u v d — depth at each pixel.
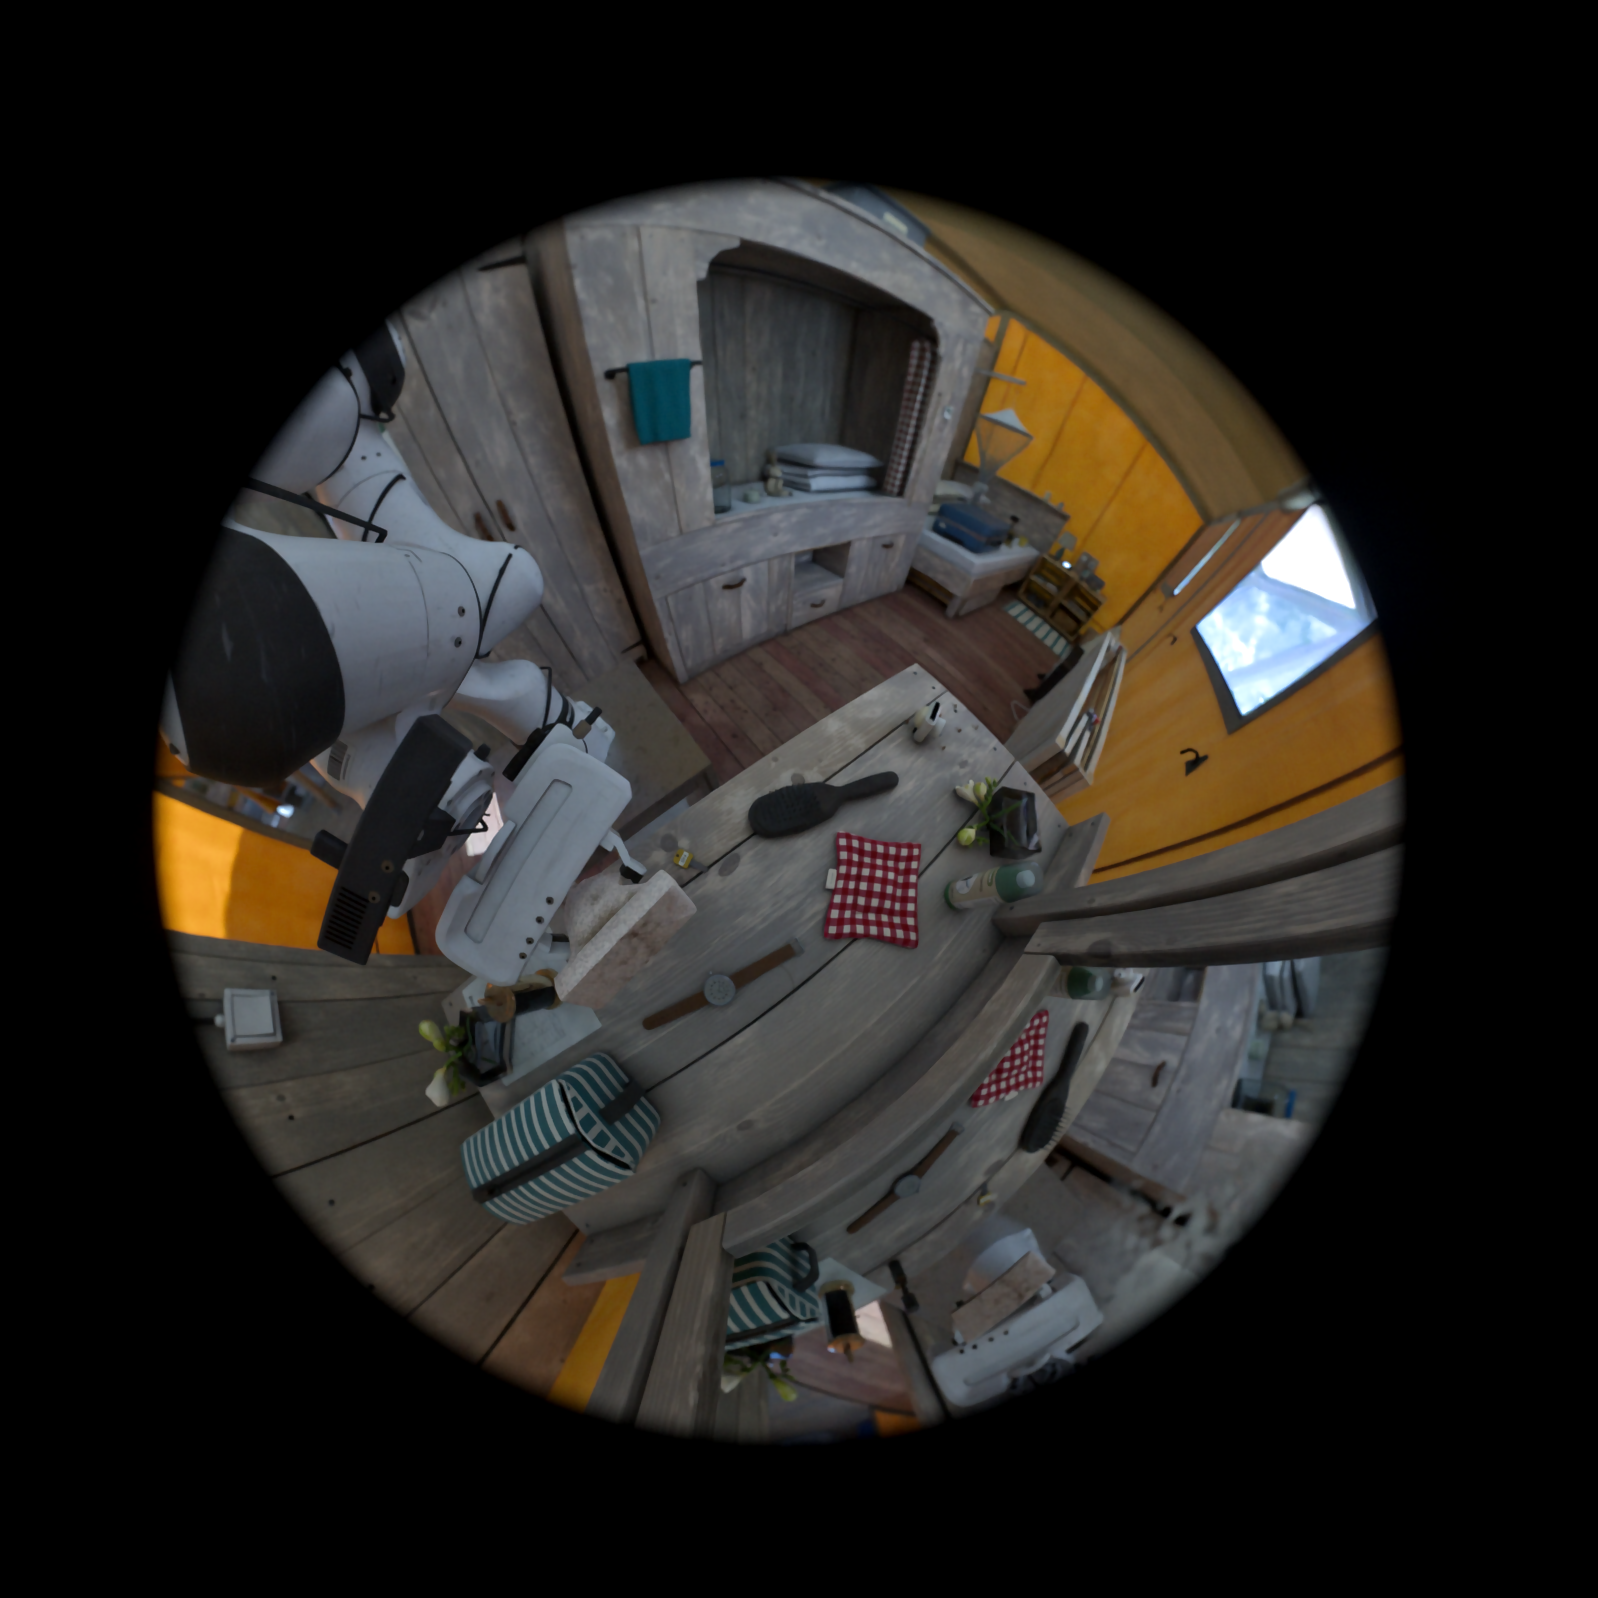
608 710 0.557
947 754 0.467
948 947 0.355
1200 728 0.292
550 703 0.353
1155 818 0.329
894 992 0.334
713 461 0.876
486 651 0.241
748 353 0.626
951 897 0.361
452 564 0.083
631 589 1.238
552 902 0.178
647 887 0.191
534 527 0.680
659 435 0.490
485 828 0.173
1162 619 0.778
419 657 0.079
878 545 1.530
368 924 0.058
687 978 0.334
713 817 0.412
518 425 0.339
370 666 0.053
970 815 0.428
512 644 0.983
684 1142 0.249
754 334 0.522
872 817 0.420
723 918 0.364
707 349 0.544
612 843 0.209
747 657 1.690
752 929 0.360
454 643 0.100
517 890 0.164
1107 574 1.591
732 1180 0.225
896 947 0.355
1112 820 0.460
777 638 1.767
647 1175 0.222
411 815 0.071
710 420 0.946
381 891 0.063
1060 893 0.267
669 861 0.387
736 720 1.511
